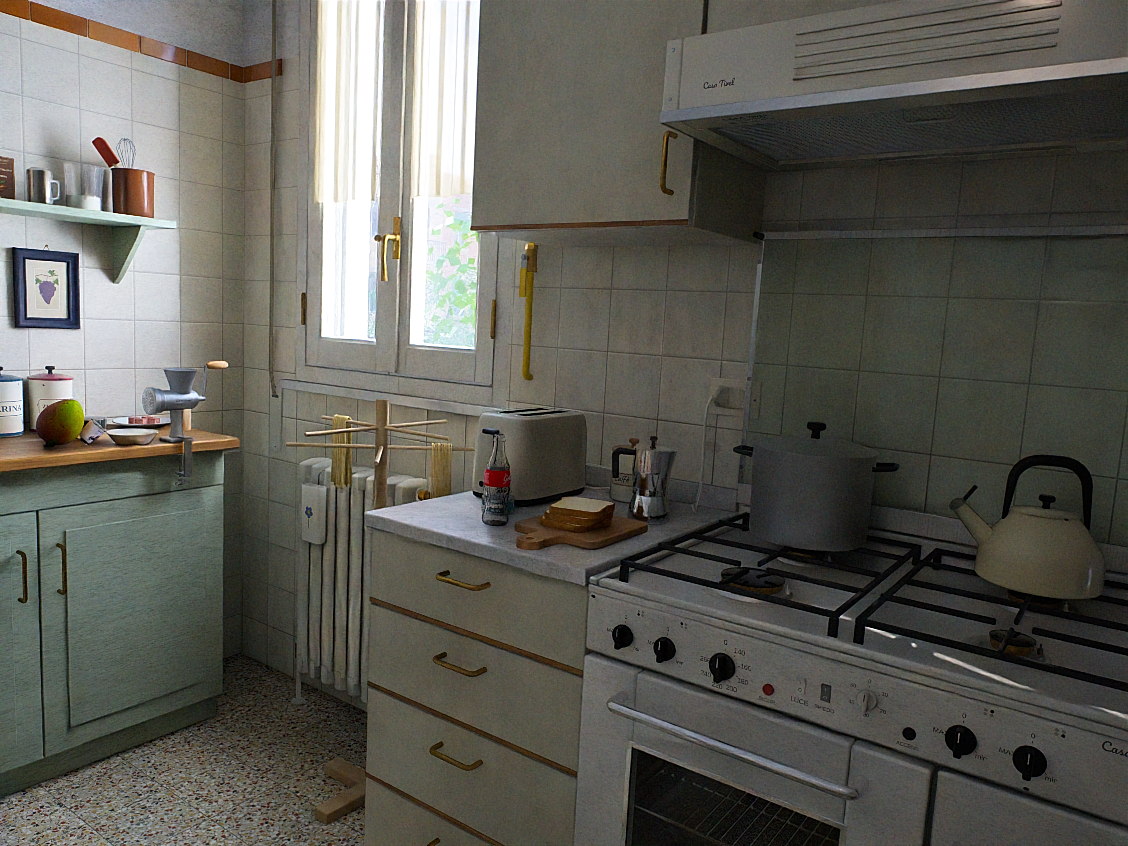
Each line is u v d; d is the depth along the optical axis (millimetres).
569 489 1872
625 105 1551
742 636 1194
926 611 1302
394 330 2418
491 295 2210
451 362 2312
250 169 2789
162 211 2609
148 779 2203
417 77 2282
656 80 1510
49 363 2395
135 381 2603
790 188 1717
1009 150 1418
